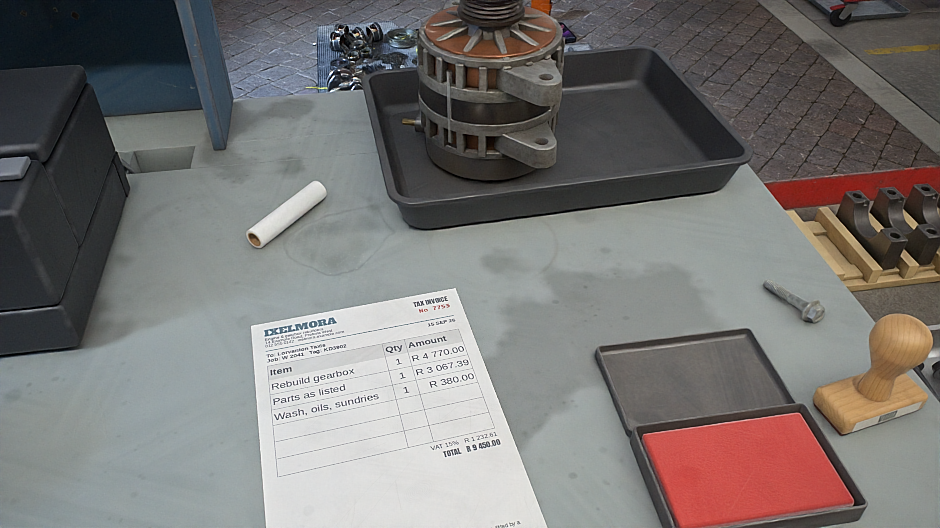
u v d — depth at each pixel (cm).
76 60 70.8
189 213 62.9
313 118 74.8
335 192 65.2
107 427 46.3
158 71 72.8
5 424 46.5
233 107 76.5
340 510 41.9
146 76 72.9
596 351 50.1
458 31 60.3
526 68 58.1
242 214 62.8
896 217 88.4
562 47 62.0
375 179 66.7
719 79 296.7
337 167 68.2
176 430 46.1
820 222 91.4
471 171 64.6
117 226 61.6
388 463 44.2
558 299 55.0
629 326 52.9
